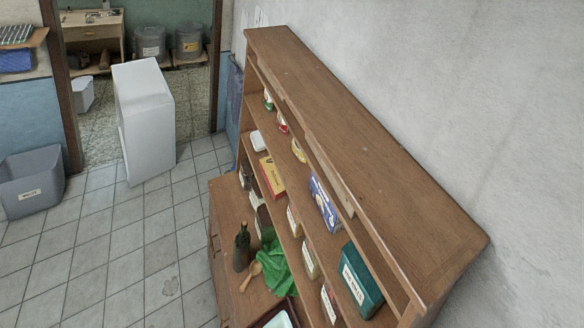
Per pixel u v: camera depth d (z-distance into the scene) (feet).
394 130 2.864
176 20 12.817
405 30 2.686
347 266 2.602
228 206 4.993
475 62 2.118
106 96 10.135
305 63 3.873
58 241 6.061
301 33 4.535
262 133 4.201
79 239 6.156
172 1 12.403
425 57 2.503
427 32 2.474
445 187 2.384
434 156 2.466
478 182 2.137
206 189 7.648
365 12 3.172
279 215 4.003
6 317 4.953
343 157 2.504
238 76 7.194
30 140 6.563
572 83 1.634
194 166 8.210
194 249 6.347
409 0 2.630
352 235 2.323
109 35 10.197
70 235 6.194
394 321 2.486
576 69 1.616
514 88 1.897
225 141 9.213
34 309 5.097
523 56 1.843
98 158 7.935
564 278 1.705
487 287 2.112
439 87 2.393
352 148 2.617
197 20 13.364
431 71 2.455
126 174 7.652
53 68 6.240
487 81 2.048
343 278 2.668
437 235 2.009
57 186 6.533
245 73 4.770
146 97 7.251
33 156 6.627
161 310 5.362
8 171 6.399
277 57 3.892
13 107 6.138
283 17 5.117
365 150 2.622
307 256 3.400
